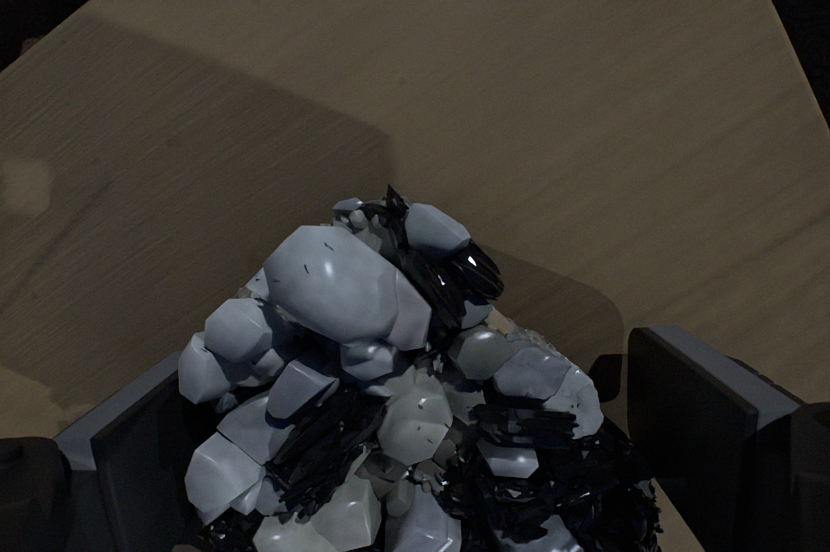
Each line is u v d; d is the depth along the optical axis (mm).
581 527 78
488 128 92
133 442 69
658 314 98
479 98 91
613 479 77
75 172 95
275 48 90
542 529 76
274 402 71
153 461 73
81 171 94
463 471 83
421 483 88
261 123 92
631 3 87
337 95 91
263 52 90
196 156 94
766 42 88
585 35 89
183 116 92
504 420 75
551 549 78
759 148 92
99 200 96
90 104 92
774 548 55
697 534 70
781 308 98
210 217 96
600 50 89
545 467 81
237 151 93
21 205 96
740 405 59
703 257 96
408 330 70
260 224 96
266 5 88
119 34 89
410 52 90
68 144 93
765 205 94
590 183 94
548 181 94
